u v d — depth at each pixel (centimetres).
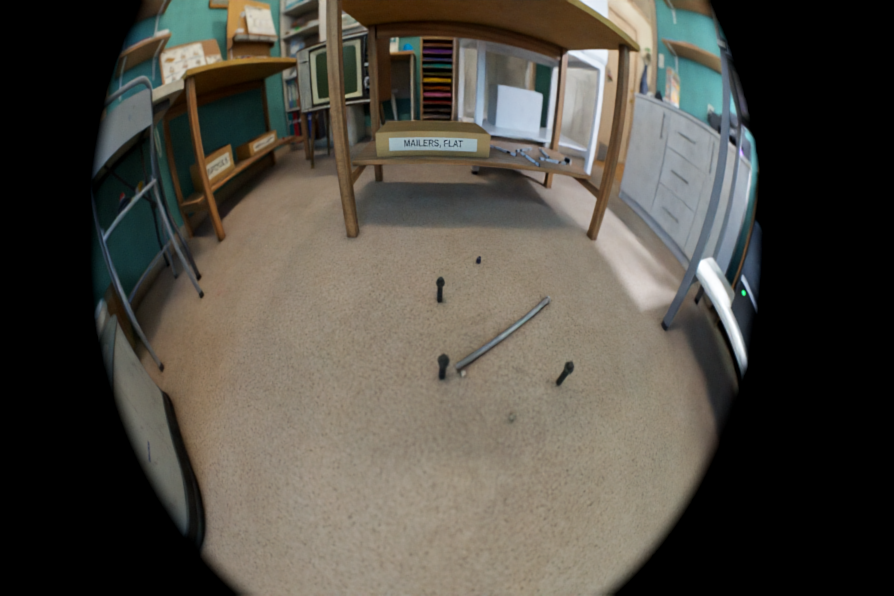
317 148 216.7
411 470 29.1
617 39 42.7
